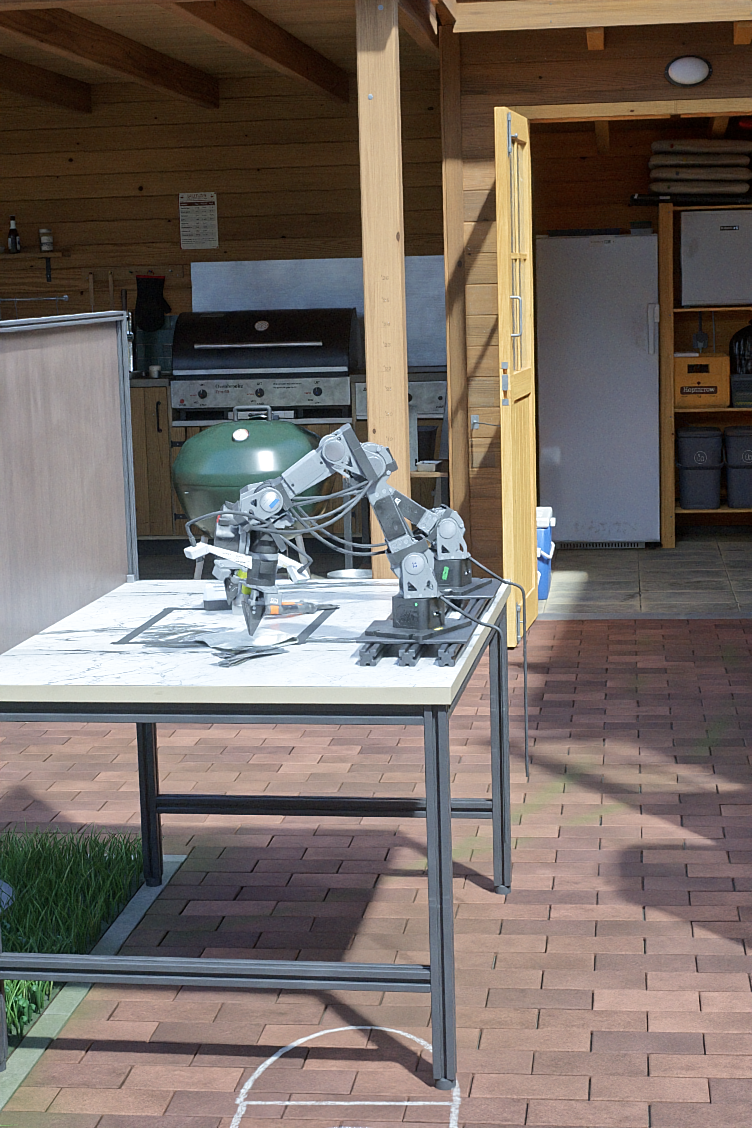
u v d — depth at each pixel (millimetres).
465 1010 3806
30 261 10541
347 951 4155
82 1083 3512
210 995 3922
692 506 9829
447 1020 3417
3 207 10513
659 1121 3289
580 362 9629
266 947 4197
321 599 4230
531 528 7844
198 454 6596
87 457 4248
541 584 8409
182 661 3597
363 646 3532
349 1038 3685
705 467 9775
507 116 7077
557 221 10170
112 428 4433
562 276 9575
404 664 3491
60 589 4063
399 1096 3421
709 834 4924
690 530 10329
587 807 5204
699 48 7582
